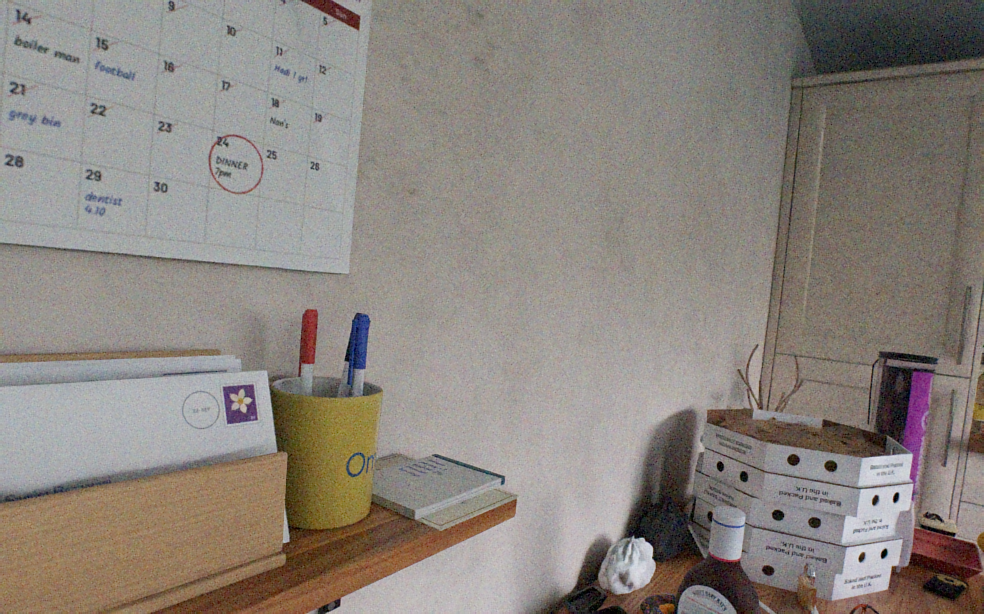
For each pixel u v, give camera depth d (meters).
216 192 0.391
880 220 1.886
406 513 0.425
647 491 1.216
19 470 0.250
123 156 0.341
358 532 0.391
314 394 0.447
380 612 0.585
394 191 0.539
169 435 0.307
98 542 0.253
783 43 1.869
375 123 0.511
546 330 0.795
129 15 0.334
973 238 1.728
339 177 0.475
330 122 0.461
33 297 0.319
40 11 0.298
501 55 0.647
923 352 1.805
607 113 0.874
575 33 0.773
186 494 0.285
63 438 0.267
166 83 0.356
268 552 0.329
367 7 0.478
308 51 0.437
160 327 0.380
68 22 0.309
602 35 0.836
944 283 1.777
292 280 0.460
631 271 1.012
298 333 0.471
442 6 0.562
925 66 1.788
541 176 0.742
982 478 1.705
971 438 1.715
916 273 1.823
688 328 1.318
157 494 0.273
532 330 0.765
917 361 1.423
